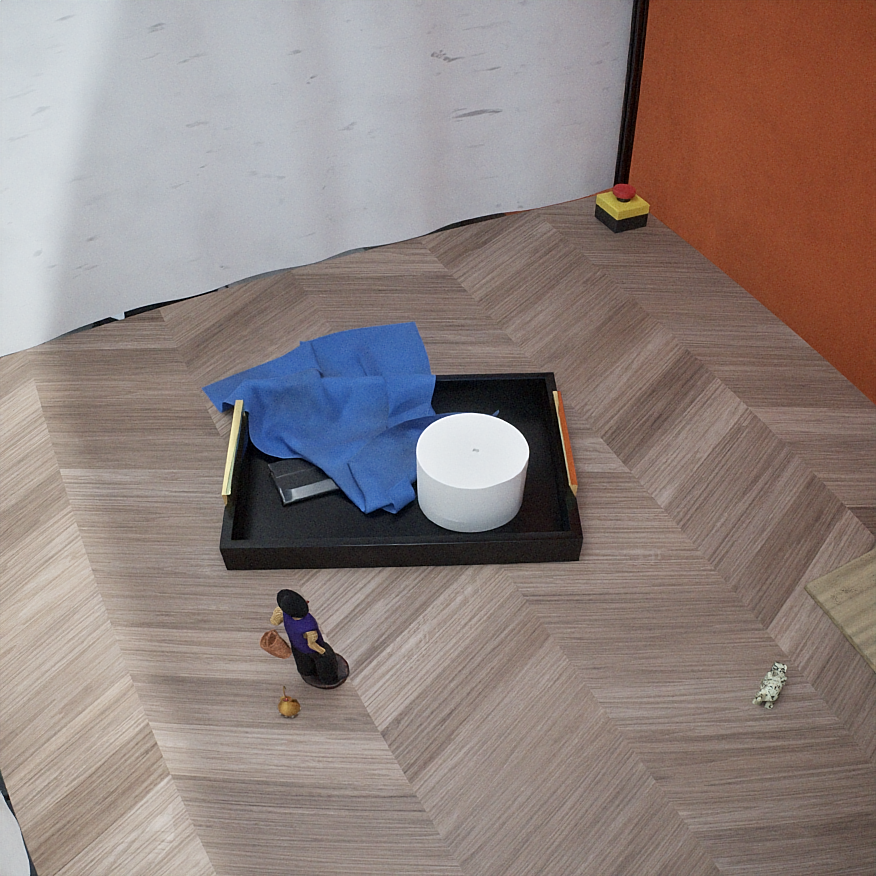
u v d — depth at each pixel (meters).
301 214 1.535
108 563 1.185
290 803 0.962
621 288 1.562
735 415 1.354
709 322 1.501
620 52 1.536
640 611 1.127
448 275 1.590
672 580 1.157
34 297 1.424
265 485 1.267
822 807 0.933
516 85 1.510
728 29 1.600
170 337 1.492
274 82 1.327
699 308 1.526
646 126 1.998
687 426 1.340
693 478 1.272
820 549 1.183
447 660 1.086
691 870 0.894
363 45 1.337
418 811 0.955
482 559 1.168
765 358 1.440
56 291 1.442
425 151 1.538
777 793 0.950
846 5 1.296
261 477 1.277
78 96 1.212
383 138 1.483
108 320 2.679
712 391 1.389
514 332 1.485
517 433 1.197
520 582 1.161
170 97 1.272
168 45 1.206
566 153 1.660
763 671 1.062
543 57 1.478
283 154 1.433
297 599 0.947
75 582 1.164
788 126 1.584
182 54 1.229
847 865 0.878
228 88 1.309
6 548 1.201
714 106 1.753
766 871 0.885
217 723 1.029
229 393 1.397
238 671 1.077
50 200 1.318
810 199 1.619
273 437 1.315
